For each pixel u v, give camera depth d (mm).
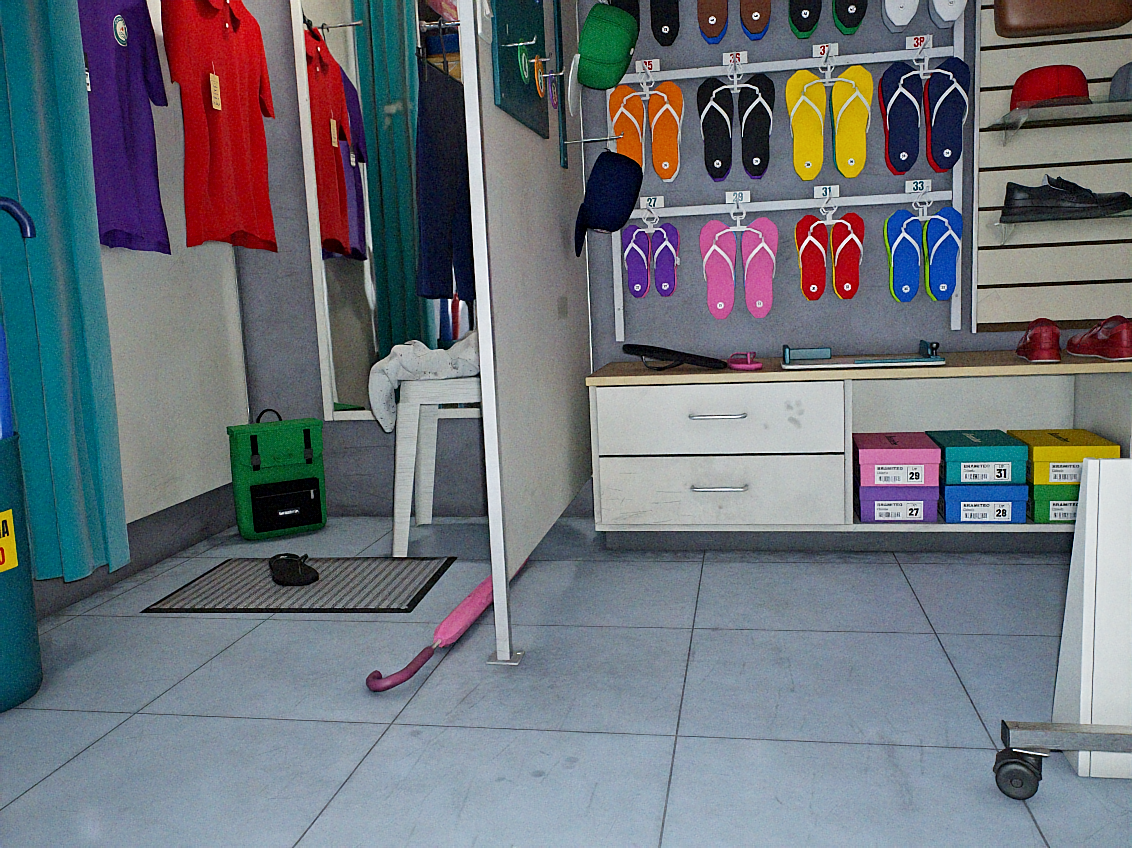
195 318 2679
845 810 1216
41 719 1594
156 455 2491
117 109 2225
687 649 1768
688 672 1664
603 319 2731
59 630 2030
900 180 2535
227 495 2865
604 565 2317
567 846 1166
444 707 1570
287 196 2848
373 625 1973
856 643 1760
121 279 2365
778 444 2279
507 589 1737
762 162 2472
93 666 1818
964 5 2334
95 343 1870
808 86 2426
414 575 2285
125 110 2278
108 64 2199
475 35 1599
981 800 1224
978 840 1139
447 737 1464
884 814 1203
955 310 2532
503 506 1720
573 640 1839
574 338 2476
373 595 2146
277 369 2934
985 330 2543
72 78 1812
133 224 2272
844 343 2621
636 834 1184
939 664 1650
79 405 1897
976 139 2466
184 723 1554
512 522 1797
